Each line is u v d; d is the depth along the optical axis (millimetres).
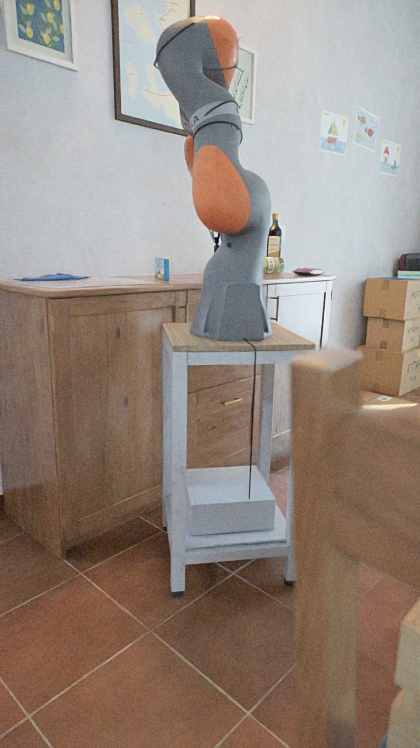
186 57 1306
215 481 1587
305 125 2731
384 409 274
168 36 1309
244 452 2161
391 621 1365
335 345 3436
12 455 1710
